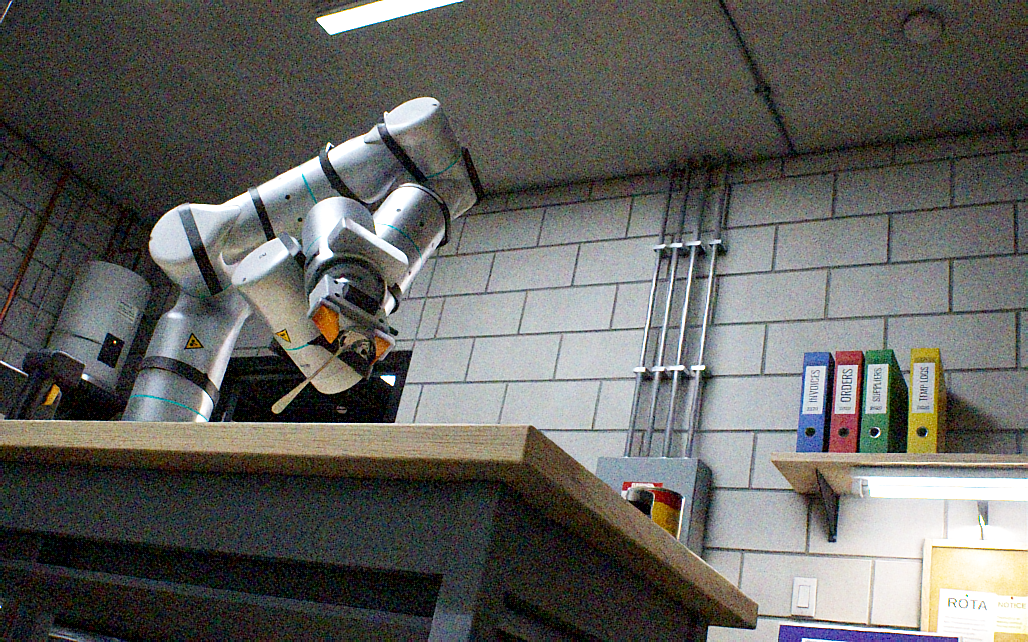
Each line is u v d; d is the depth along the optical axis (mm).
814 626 2772
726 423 3397
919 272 3307
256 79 4003
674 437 3467
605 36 3391
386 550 978
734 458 3324
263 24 3680
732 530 3213
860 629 2701
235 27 3726
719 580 1274
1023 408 2945
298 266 1297
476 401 3955
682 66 3450
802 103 3497
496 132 4020
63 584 1338
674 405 3455
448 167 1584
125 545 1263
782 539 3121
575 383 3769
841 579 2977
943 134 3489
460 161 1601
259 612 1119
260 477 1106
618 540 1065
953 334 3154
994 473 2645
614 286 3890
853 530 3027
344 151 1575
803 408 2966
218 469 1134
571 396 3751
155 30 3833
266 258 1299
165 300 5263
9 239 4712
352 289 1154
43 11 3851
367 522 1006
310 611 1023
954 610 2770
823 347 3352
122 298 4798
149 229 5425
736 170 3862
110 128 4565
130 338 4852
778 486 3207
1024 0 2876
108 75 4174
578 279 3990
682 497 1388
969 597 2767
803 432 2932
